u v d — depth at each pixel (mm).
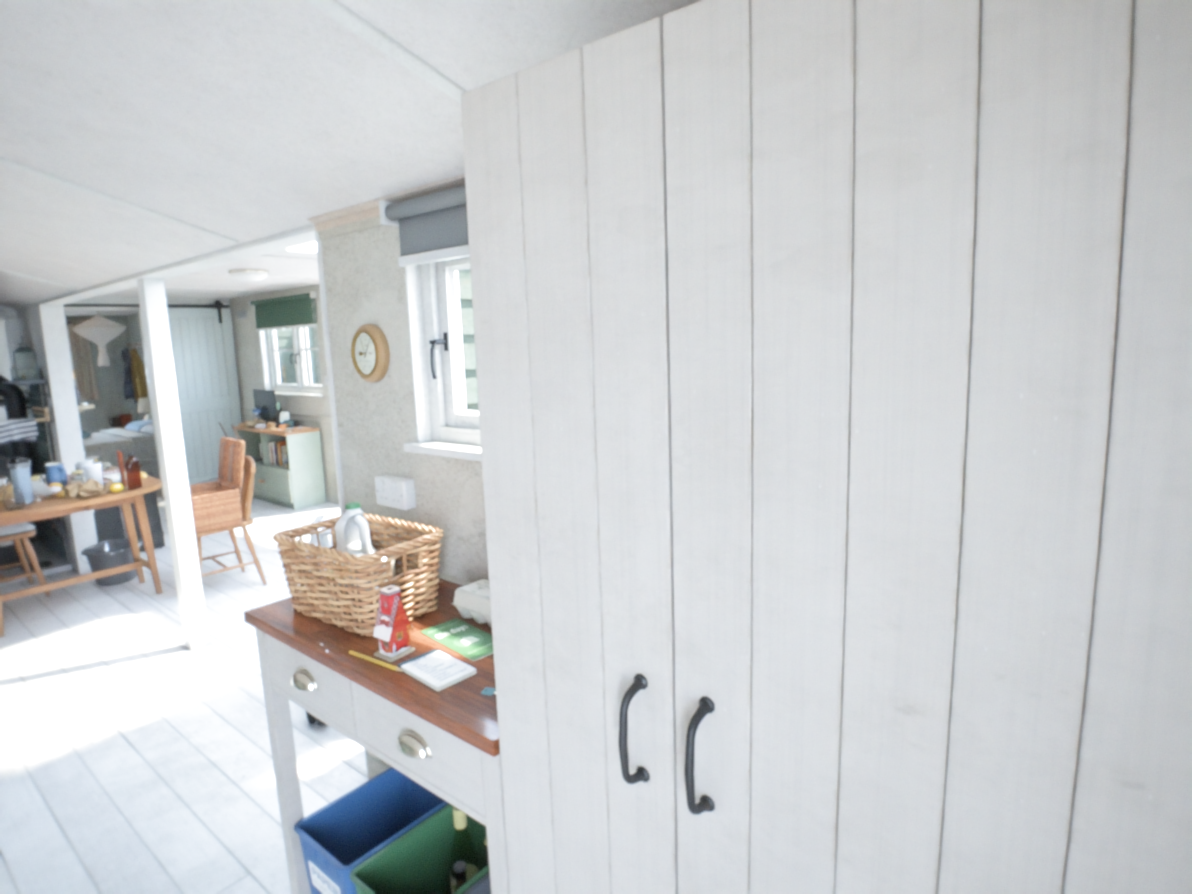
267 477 6508
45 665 3223
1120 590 505
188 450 7069
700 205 684
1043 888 565
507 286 873
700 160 677
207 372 7167
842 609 649
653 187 716
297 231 2119
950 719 599
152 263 2847
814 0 585
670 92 687
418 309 1845
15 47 1235
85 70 1294
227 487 4260
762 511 688
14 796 2241
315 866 1683
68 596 4163
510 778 1015
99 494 3643
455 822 1721
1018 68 499
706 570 741
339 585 1556
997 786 579
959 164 534
